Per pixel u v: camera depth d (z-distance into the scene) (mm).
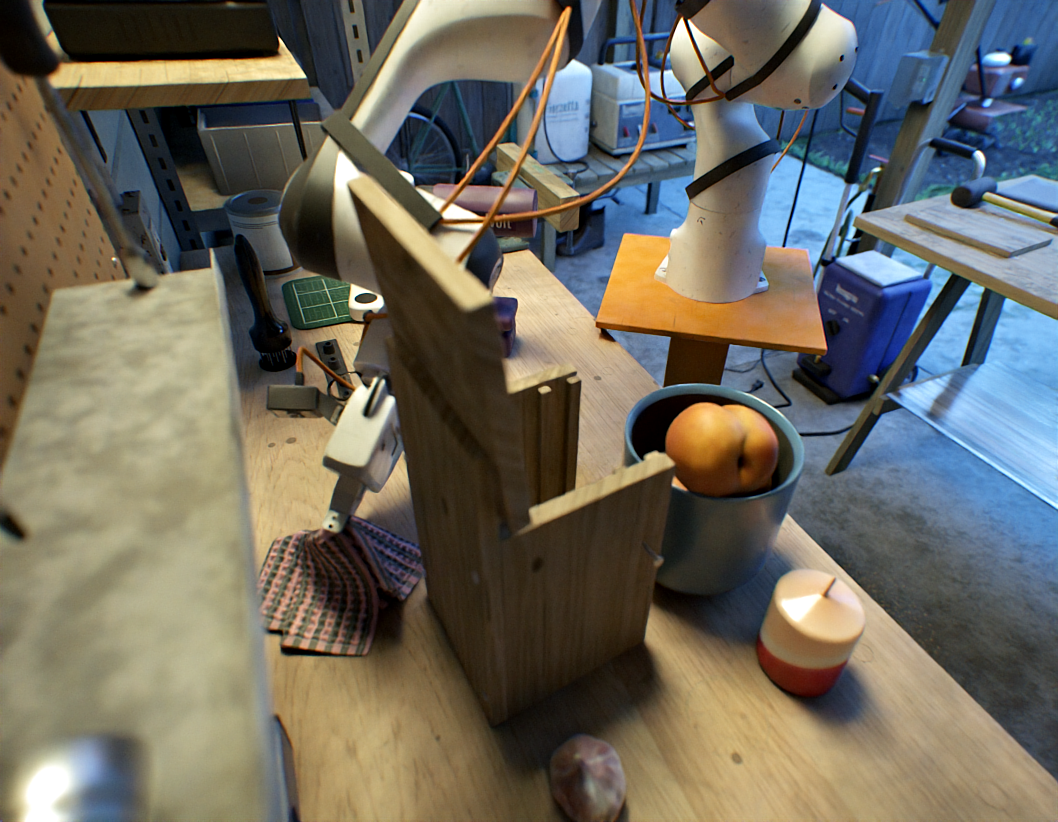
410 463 515
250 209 1092
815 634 517
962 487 2026
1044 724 1475
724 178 939
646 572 533
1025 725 1472
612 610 539
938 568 1787
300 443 817
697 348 1120
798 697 567
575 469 620
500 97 3656
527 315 1070
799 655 535
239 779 207
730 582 596
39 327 404
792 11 779
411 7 522
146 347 394
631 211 3759
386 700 561
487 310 286
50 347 393
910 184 2275
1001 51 4247
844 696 569
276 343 914
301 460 793
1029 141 4605
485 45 531
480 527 391
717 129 921
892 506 1960
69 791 167
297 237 509
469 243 485
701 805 501
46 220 476
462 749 530
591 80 2931
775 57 800
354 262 519
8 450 324
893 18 4519
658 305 1035
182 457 319
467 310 280
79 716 223
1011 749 541
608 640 565
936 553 1826
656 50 3936
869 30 4492
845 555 1814
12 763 169
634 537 492
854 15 4381
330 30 3166
